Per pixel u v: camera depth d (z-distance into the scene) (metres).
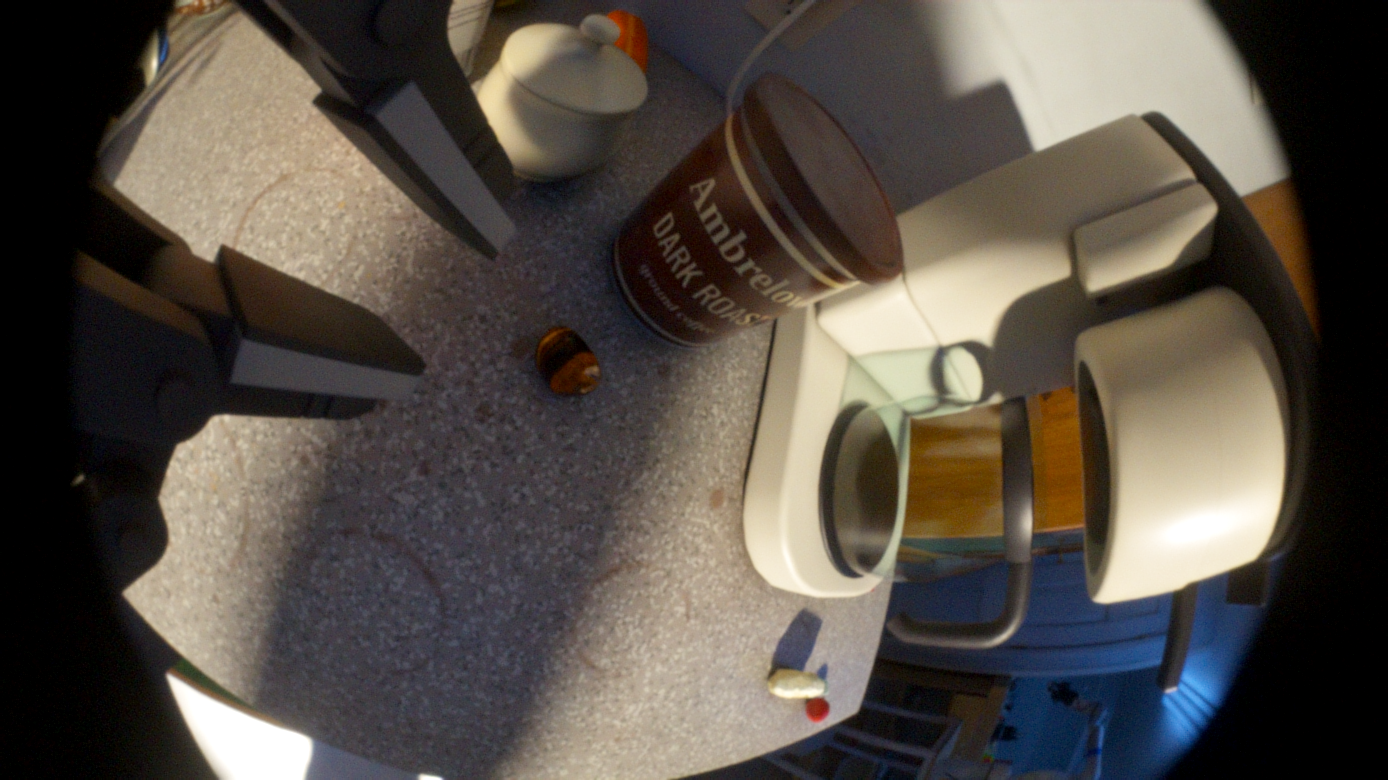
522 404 0.153
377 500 0.103
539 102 0.118
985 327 0.179
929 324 0.197
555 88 0.116
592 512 0.160
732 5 0.236
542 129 0.131
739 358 0.243
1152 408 0.058
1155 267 0.068
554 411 0.161
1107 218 0.081
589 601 0.146
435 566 0.110
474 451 0.134
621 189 0.215
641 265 0.170
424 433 0.123
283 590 0.060
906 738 1.008
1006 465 0.129
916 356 0.228
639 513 0.175
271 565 0.060
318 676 0.053
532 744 0.100
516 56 0.107
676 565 0.179
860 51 0.243
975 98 0.230
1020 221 0.127
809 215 0.104
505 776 0.082
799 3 0.214
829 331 0.235
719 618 0.186
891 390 0.278
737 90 0.325
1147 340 0.069
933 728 1.029
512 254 0.163
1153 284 0.084
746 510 0.203
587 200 0.197
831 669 0.236
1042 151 0.119
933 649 1.268
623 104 0.138
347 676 0.064
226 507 0.051
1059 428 0.279
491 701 0.100
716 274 0.146
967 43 0.184
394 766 0.051
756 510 0.197
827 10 0.213
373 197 0.120
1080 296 0.124
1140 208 0.063
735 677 0.180
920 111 0.274
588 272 0.188
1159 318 0.066
